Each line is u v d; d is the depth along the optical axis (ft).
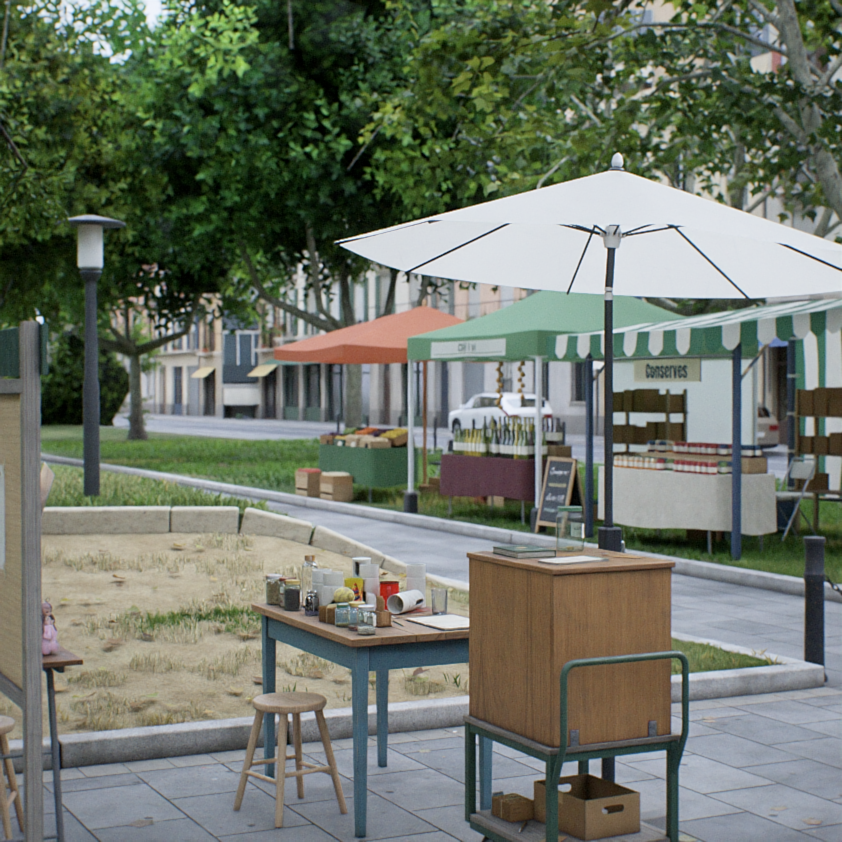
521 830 16.943
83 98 103.729
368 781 22.187
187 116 103.320
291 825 19.965
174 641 28.628
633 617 16.487
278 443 142.381
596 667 16.299
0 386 14.540
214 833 19.610
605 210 17.051
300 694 20.860
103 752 23.184
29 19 106.069
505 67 50.425
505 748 24.190
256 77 103.393
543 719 16.261
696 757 23.584
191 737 23.769
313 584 21.316
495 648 17.165
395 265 21.230
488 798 20.169
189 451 127.120
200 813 20.531
